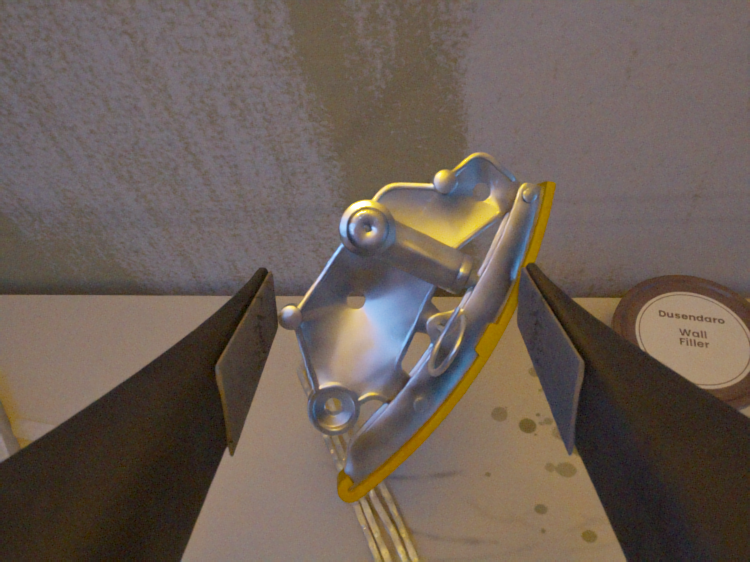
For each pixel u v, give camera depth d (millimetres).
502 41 334
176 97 385
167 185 460
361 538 425
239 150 422
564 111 372
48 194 480
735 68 338
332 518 435
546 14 318
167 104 391
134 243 530
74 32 349
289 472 459
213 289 588
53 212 500
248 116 394
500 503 429
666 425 88
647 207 441
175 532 91
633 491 87
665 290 429
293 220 485
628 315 420
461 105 374
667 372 102
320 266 539
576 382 111
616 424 95
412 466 452
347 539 426
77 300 584
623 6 311
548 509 423
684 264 497
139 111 398
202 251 533
